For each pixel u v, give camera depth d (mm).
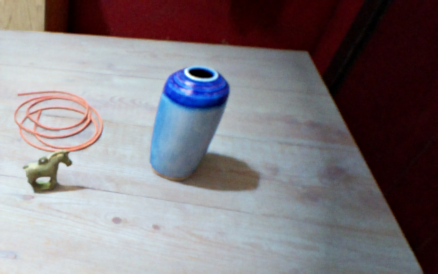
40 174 496
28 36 863
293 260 427
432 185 697
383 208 475
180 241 450
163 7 1199
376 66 894
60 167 549
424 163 721
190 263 429
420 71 763
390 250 432
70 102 667
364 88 925
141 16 1232
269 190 503
